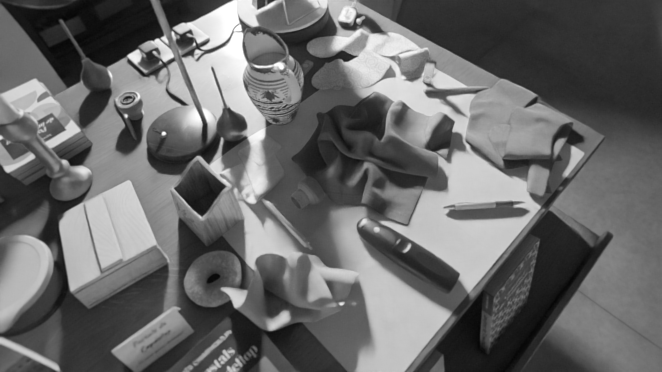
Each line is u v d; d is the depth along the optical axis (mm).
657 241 1609
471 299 620
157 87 908
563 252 908
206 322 611
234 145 807
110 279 615
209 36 1009
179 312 621
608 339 1406
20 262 597
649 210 1689
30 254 603
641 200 1717
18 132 618
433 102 858
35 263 594
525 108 837
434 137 784
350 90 886
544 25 2416
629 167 1815
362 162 755
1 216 727
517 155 746
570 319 1447
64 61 2223
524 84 2134
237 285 626
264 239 685
